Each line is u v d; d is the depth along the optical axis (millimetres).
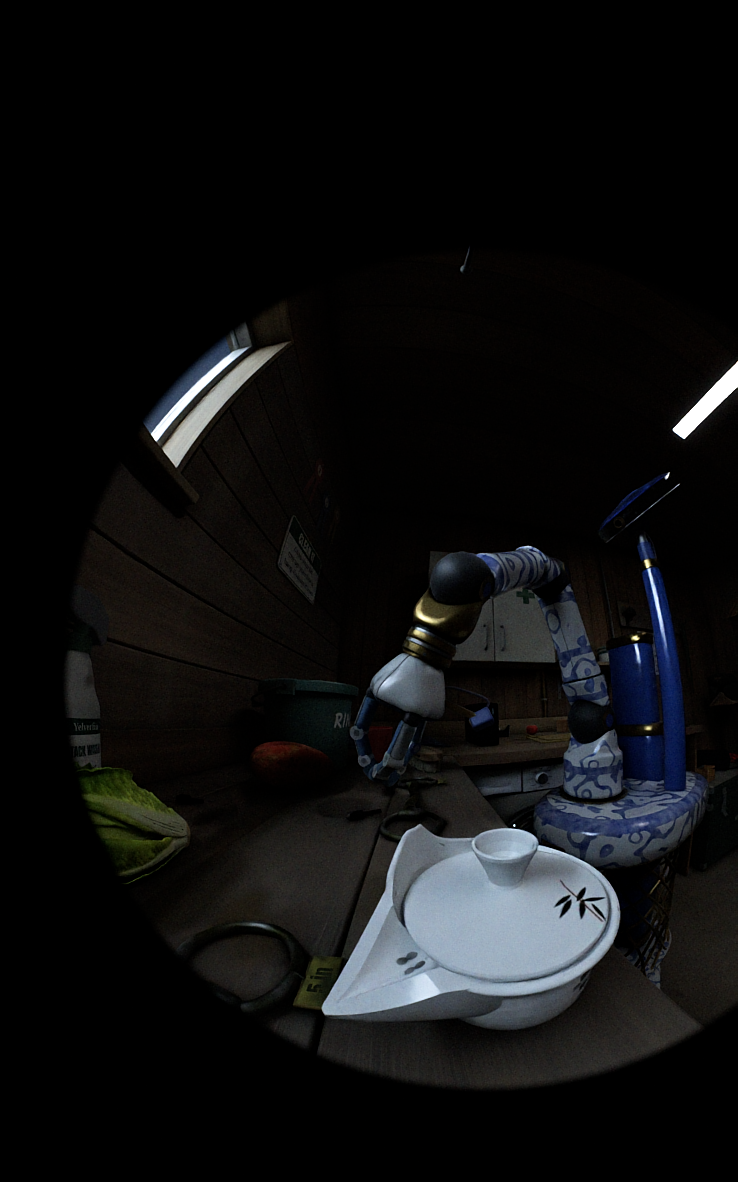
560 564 517
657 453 1071
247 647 555
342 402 791
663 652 512
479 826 278
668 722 490
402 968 54
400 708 251
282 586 722
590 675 529
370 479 1314
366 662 1430
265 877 131
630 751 635
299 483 693
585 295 368
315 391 570
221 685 450
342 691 541
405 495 1493
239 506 431
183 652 329
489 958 53
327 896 131
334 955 82
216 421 255
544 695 1631
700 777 523
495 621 1408
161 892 65
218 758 399
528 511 1701
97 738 100
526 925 65
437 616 270
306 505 790
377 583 1519
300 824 238
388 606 1513
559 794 548
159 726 262
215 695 427
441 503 1601
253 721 579
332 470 945
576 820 411
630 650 667
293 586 801
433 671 274
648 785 529
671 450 1025
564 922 65
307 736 478
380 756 647
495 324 526
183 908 66
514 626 1430
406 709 250
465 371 734
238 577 486
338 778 464
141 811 82
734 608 1599
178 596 303
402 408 889
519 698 1611
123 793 74
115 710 172
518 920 67
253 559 539
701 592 2343
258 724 603
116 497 120
